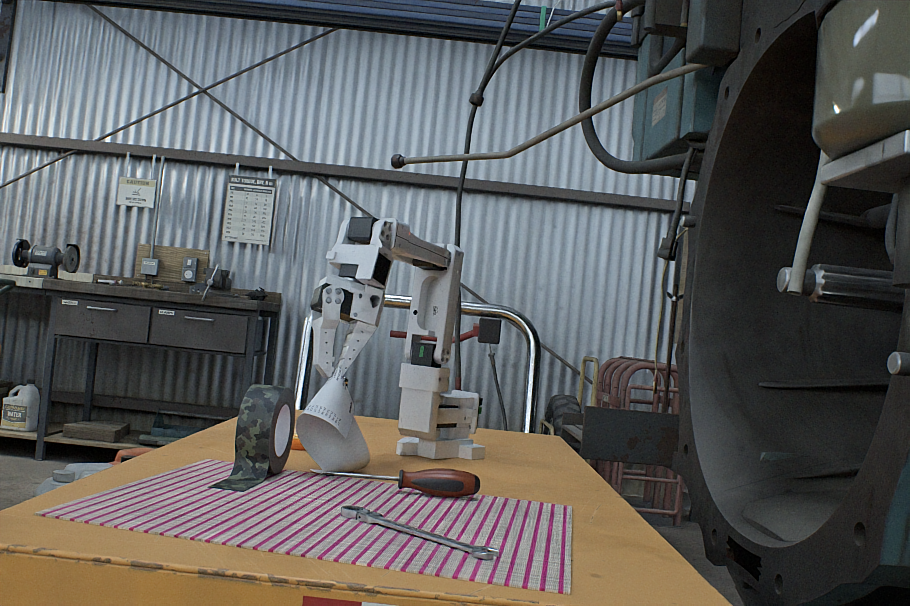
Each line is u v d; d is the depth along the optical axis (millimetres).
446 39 5424
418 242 953
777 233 1017
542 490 893
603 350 5529
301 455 961
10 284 3154
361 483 823
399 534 636
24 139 5356
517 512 759
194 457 877
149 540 554
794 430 963
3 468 4332
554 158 5548
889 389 568
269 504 691
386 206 5504
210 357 5460
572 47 5334
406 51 5548
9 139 5354
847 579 596
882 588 1482
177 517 616
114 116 5477
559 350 5512
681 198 1153
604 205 5558
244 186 5370
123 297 4682
